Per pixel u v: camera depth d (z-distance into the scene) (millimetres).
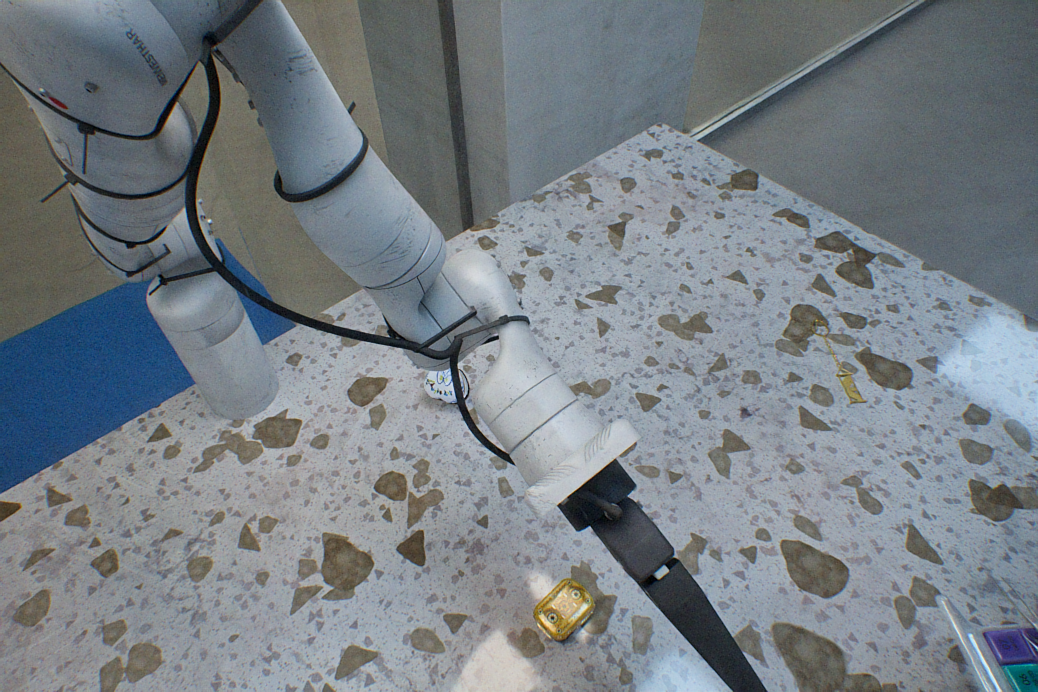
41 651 695
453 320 521
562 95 1734
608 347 932
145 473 828
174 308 727
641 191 1153
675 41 1920
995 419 833
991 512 755
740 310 967
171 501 802
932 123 2816
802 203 1118
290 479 816
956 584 705
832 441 822
